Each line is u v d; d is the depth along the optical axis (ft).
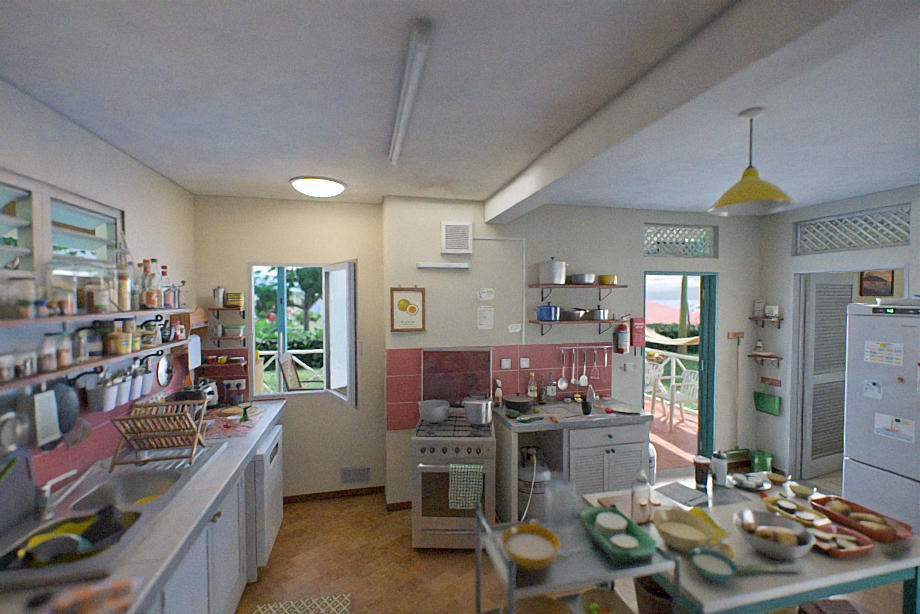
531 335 12.330
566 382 12.452
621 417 10.898
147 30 4.248
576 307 12.657
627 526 5.441
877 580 5.534
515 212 10.328
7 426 4.814
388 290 11.281
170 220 9.763
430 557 9.453
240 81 5.258
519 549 4.788
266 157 8.126
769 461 13.549
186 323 9.743
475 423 10.258
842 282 13.859
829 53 3.577
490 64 4.885
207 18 4.067
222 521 7.023
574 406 11.973
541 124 6.593
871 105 5.959
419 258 11.457
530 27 4.214
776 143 7.438
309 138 7.155
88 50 4.590
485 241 11.897
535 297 12.322
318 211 11.868
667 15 4.038
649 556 4.872
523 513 10.723
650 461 12.198
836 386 13.915
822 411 13.771
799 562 5.349
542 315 11.708
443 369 11.684
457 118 6.364
